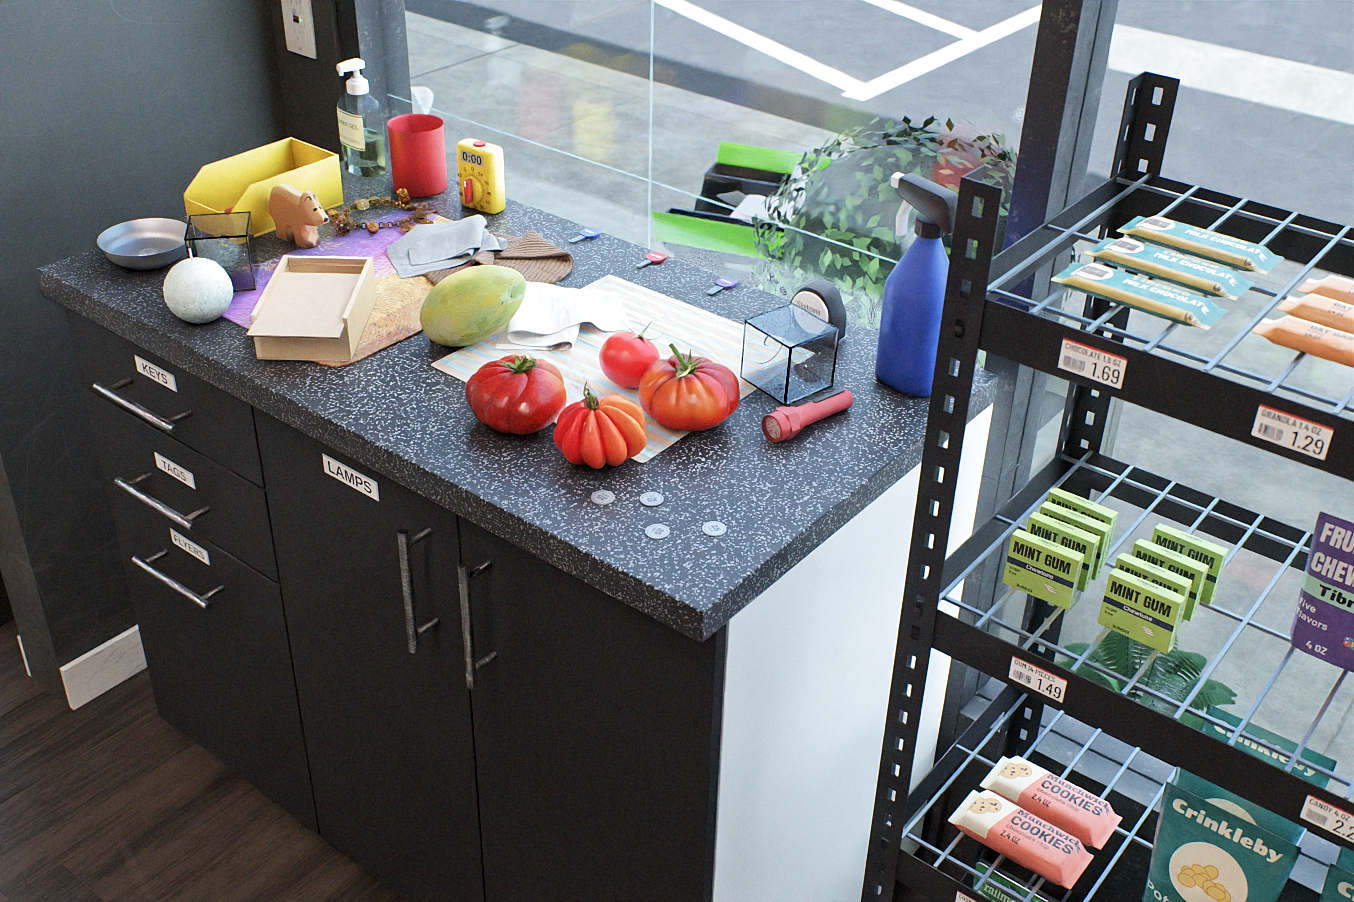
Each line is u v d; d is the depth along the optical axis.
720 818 1.509
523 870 1.772
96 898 2.136
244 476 1.801
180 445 1.875
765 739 1.530
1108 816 1.606
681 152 4.784
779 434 1.549
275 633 1.929
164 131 2.224
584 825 1.639
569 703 1.554
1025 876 2.016
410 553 1.631
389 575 1.680
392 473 1.538
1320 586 1.322
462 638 1.636
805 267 2.260
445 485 1.485
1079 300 3.926
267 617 1.925
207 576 1.988
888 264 2.170
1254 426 1.116
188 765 2.369
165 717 2.301
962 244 1.210
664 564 1.369
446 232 1.939
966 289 1.265
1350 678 2.633
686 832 1.517
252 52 2.301
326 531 1.729
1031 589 1.422
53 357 2.209
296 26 2.267
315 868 2.195
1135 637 1.369
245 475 1.798
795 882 1.760
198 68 2.232
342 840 2.071
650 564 1.369
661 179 4.579
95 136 2.134
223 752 2.212
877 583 1.627
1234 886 1.407
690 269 1.921
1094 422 1.644
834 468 1.519
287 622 1.894
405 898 2.019
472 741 1.720
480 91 5.246
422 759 1.817
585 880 1.689
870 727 1.778
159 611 2.141
